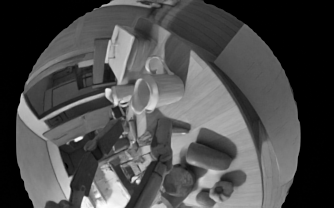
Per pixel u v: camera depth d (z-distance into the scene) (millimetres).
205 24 425
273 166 450
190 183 257
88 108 1973
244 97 551
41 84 1410
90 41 704
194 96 198
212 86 158
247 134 137
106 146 78
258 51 112
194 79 179
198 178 283
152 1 379
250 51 140
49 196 880
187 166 304
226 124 166
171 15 539
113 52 230
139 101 211
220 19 284
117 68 247
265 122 205
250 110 549
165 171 57
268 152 490
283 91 102
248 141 138
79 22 267
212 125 192
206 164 192
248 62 171
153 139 69
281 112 138
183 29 595
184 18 494
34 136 1056
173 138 306
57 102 2035
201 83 172
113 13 441
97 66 489
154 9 559
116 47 206
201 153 200
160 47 196
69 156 3289
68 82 2323
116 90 313
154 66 242
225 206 223
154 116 338
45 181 1000
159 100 177
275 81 118
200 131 222
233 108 144
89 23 409
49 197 862
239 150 159
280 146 165
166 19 612
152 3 389
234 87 583
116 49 210
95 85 625
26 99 448
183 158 305
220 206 241
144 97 223
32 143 921
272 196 418
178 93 200
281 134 155
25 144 625
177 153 319
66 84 2293
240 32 113
